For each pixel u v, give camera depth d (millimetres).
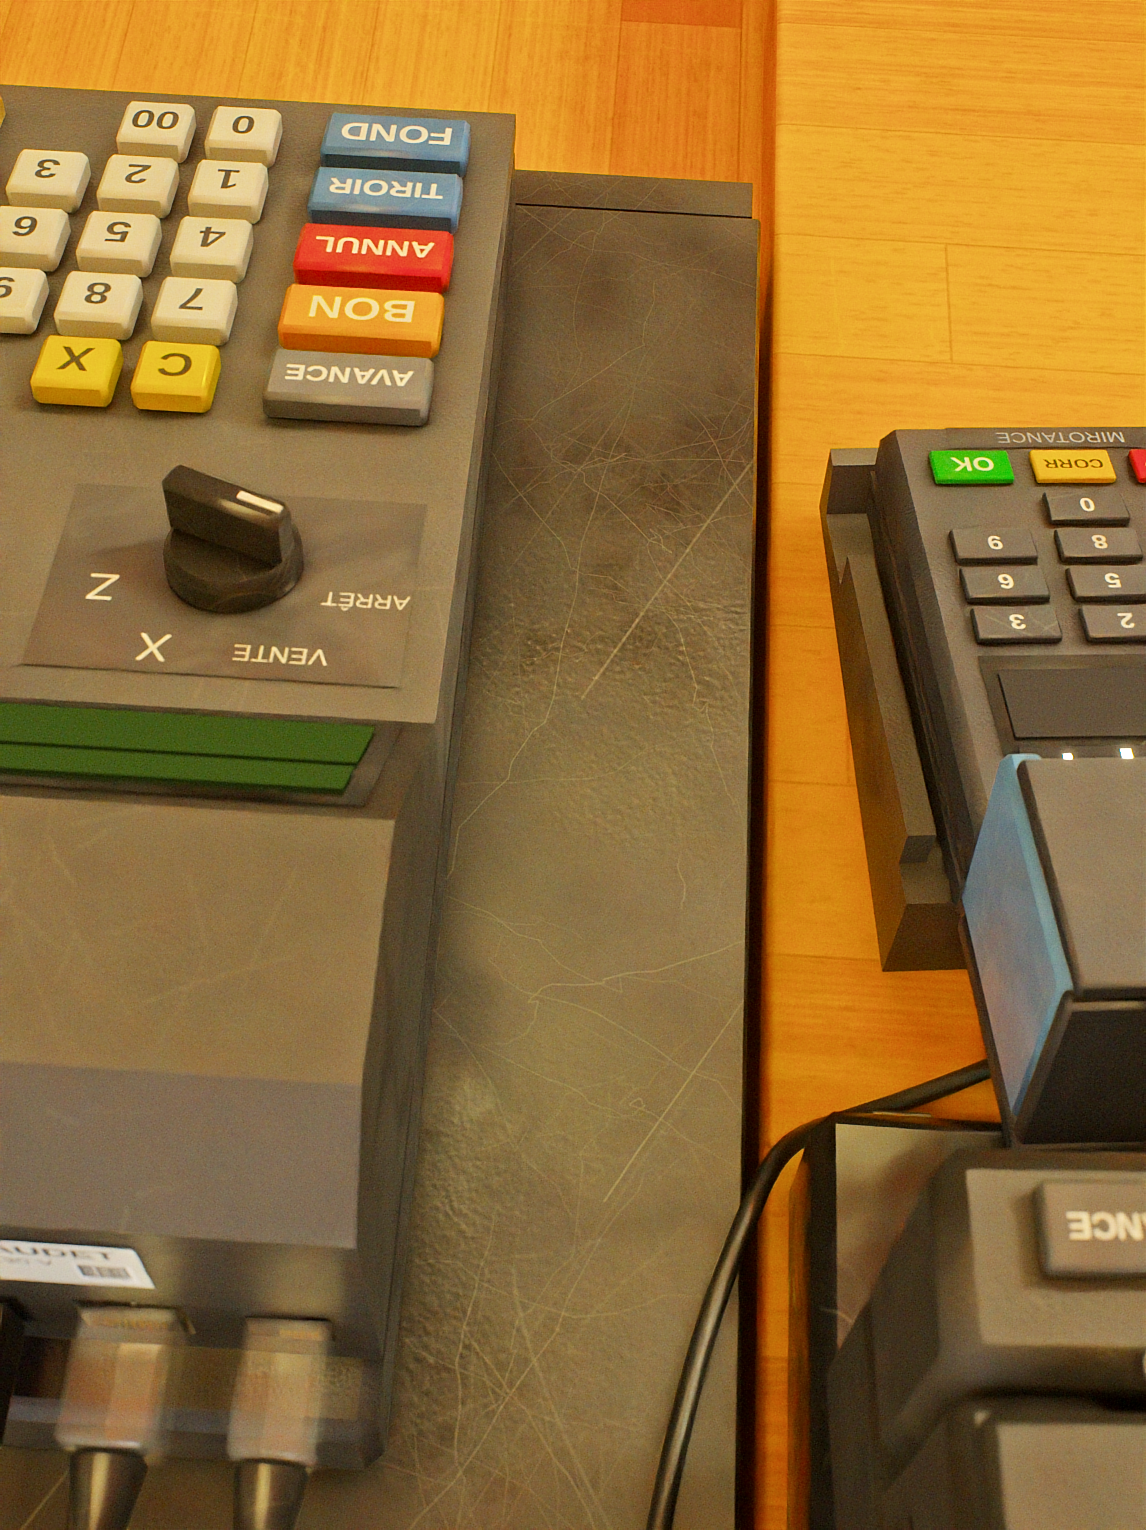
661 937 388
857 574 432
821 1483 319
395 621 354
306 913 274
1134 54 561
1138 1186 231
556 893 393
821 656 453
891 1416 260
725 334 470
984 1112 398
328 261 408
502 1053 375
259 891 275
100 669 345
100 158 440
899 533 421
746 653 423
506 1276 353
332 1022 266
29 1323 310
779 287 513
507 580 432
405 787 299
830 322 506
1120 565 409
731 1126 369
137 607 354
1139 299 513
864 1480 281
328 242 412
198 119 451
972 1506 220
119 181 423
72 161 427
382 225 423
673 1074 374
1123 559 408
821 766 438
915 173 535
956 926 393
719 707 416
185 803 284
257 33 678
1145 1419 216
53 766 295
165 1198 265
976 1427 223
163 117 439
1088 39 564
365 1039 264
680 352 467
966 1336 227
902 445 433
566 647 423
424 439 385
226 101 455
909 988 411
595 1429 340
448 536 368
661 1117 369
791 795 434
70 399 385
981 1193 234
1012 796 339
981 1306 227
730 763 409
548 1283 353
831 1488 318
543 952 386
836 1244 337
